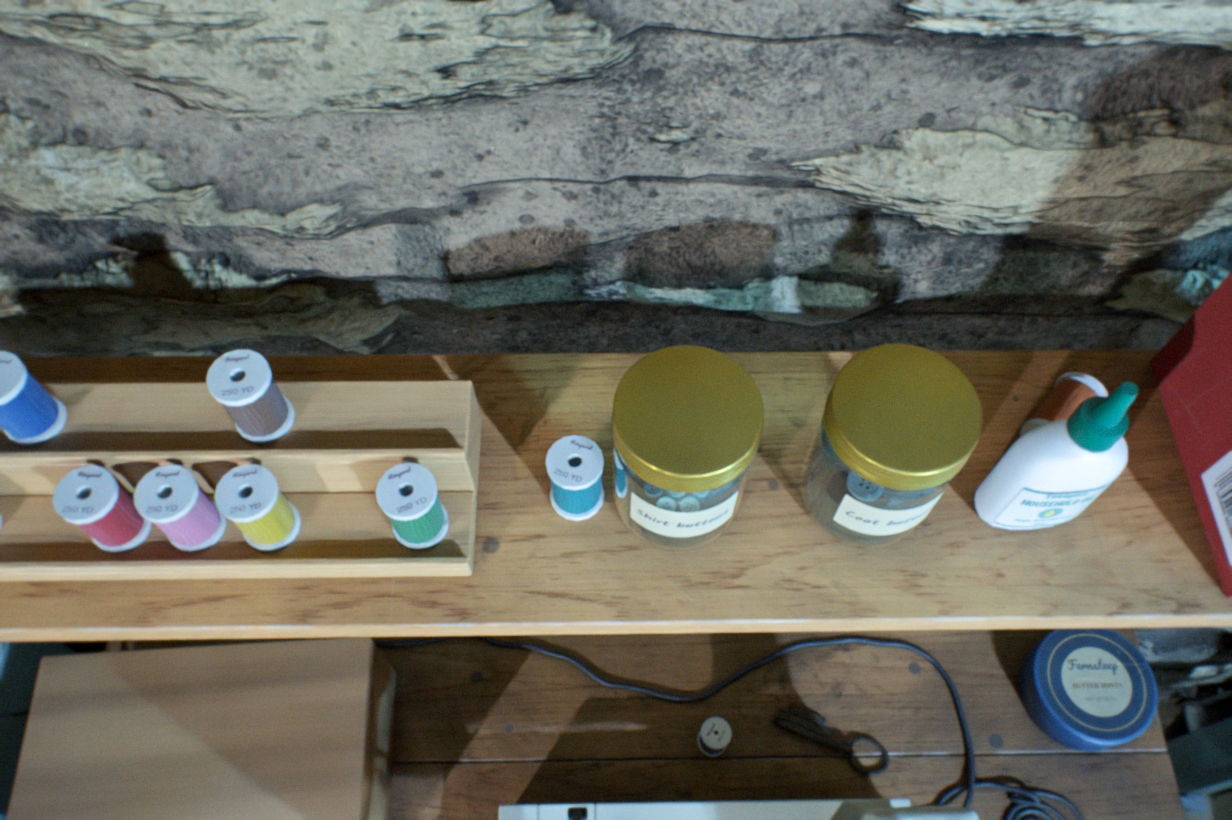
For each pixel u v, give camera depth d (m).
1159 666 1.439
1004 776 0.991
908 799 0.910
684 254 0.620
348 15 0.432
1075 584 0.536
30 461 0.506
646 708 1.019
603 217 0.574
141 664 0.906
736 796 0.979
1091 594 0.533
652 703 1.022
